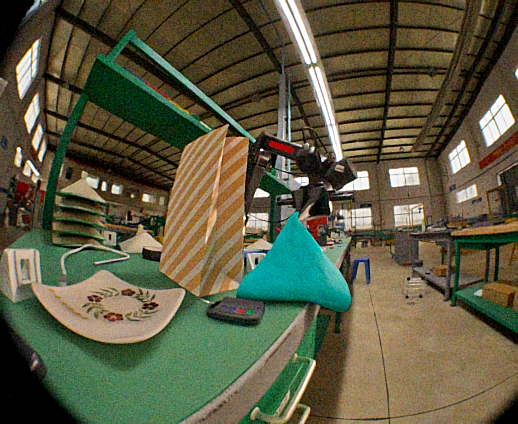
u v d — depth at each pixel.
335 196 0.343
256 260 0.412
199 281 0.185
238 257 0.249
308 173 0.390
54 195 0.231
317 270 0.211
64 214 0.175
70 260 0.126
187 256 0.211
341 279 0.220
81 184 0.240
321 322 1.213
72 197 0.208
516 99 2.898
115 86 0.340
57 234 0.169
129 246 0.342
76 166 13.499
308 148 0.365
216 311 0.130
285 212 2.108
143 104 0.460
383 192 17.001
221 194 0.261
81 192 0.223
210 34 5.765
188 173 0.270
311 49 1.430
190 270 0.200
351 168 0.384
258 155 0.619
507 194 2.835
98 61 0.225
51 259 0.088
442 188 14.559
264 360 0.083
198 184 0.241
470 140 8.611
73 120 0.282
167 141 0.733
